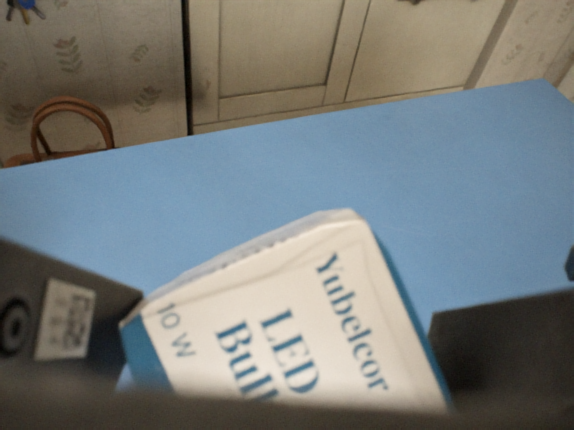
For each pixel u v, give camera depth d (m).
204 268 0.123
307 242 0.097
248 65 1.099
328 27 1.098
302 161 0.522
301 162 0.521
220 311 0.096
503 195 0.525
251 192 0.484
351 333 0.096
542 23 1.305
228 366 0.096
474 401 0.092
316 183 0.503
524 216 0.507
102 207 0.450
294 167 0.515
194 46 1.002
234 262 0.100
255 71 1.120
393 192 0.508
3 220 0.428
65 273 0.076
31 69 0.888
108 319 0.098
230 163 0.507
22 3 0.761
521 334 0.076
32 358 0.067
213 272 0.103
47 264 0.070
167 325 0.096
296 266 0.096
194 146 0.518
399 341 0.097
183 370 0.096
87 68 0.929
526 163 0.565
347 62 1.190
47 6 0.813
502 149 0.577
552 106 0.653
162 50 0.959
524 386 0.074
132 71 0.971
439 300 0.427
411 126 0.585
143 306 0.106
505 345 0.082
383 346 0.096
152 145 0.512
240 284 0.097
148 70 0.982
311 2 1.031
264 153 0.523
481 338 0.091
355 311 0.096
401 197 0.504
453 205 0.506
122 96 1.007
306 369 0.096
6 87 0.897
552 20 1.310
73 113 0.995
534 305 0.073
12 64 0.867
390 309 0.097
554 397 0.066
